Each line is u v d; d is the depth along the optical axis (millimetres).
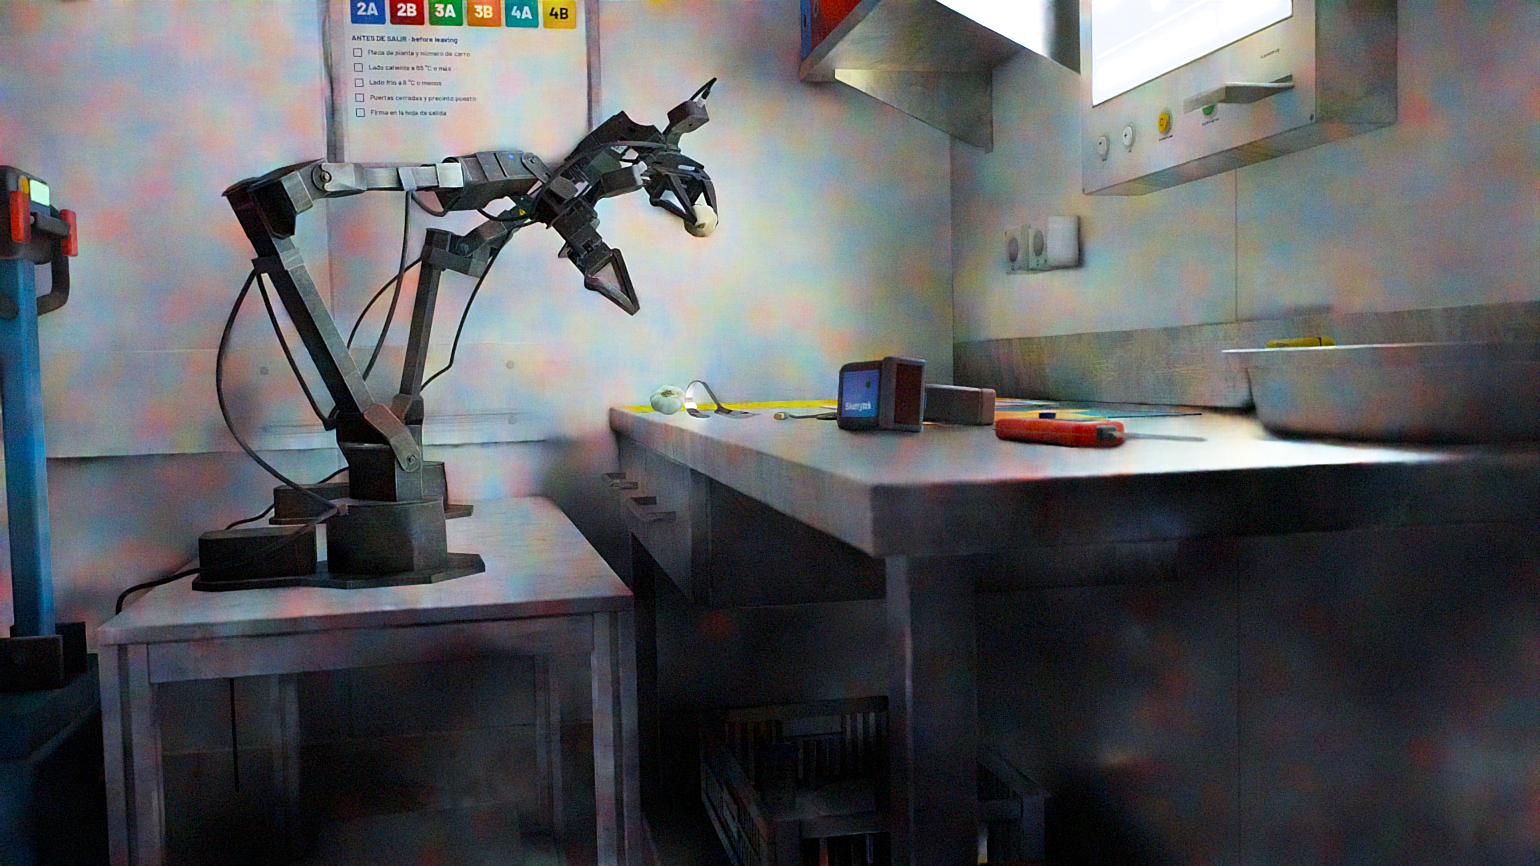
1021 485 697
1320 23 1252
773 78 2454
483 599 1268
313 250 2313
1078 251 1985
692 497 1424
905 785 727
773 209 2466
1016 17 1796
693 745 2469
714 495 1427
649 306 2431
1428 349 809
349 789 2353
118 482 2271
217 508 2304
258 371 2286
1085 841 2042
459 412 2356
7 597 2246
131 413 2250
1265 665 1535
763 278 2469
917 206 2520
